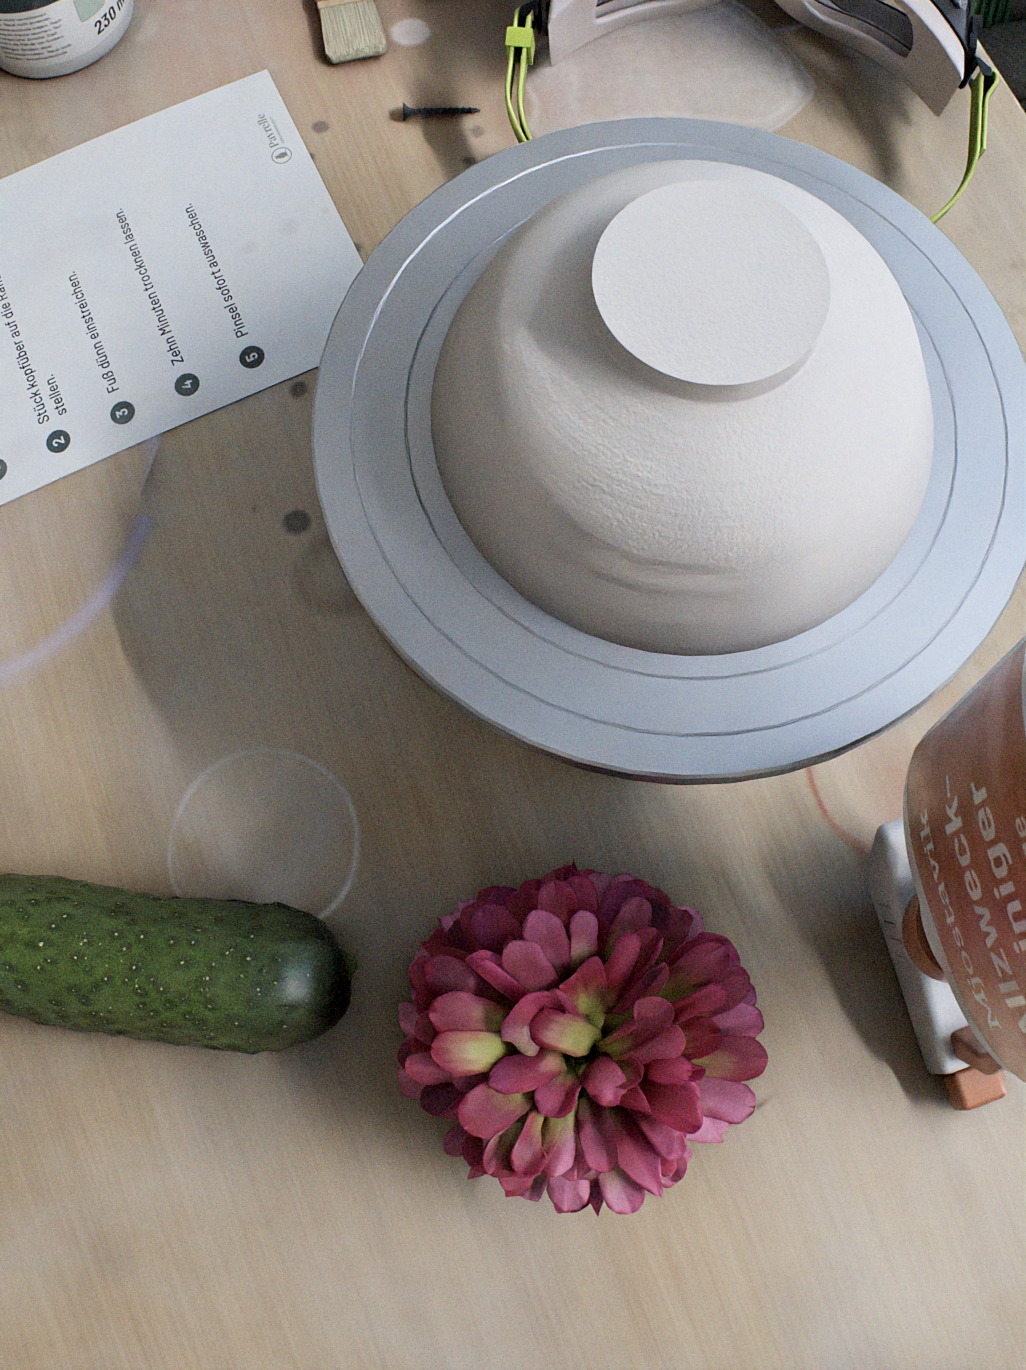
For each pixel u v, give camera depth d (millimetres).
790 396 359
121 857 502
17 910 454
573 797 504
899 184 568
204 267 563
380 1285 462
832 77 584
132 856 502
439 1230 466
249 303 558
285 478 538
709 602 387
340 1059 482
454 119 581
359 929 494
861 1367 450
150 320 557
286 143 579
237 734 513
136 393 549
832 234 378
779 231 359
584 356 364
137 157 579
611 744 401
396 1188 470
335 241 565
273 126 581
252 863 501
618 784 505
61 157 581
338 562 529
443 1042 404
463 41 592
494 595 413
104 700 517
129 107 588
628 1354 454
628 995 405
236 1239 467
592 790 505
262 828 504
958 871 336
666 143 454
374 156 576
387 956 491
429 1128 476
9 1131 477
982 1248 459
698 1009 401
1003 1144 468
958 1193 465
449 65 588
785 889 494
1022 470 420
